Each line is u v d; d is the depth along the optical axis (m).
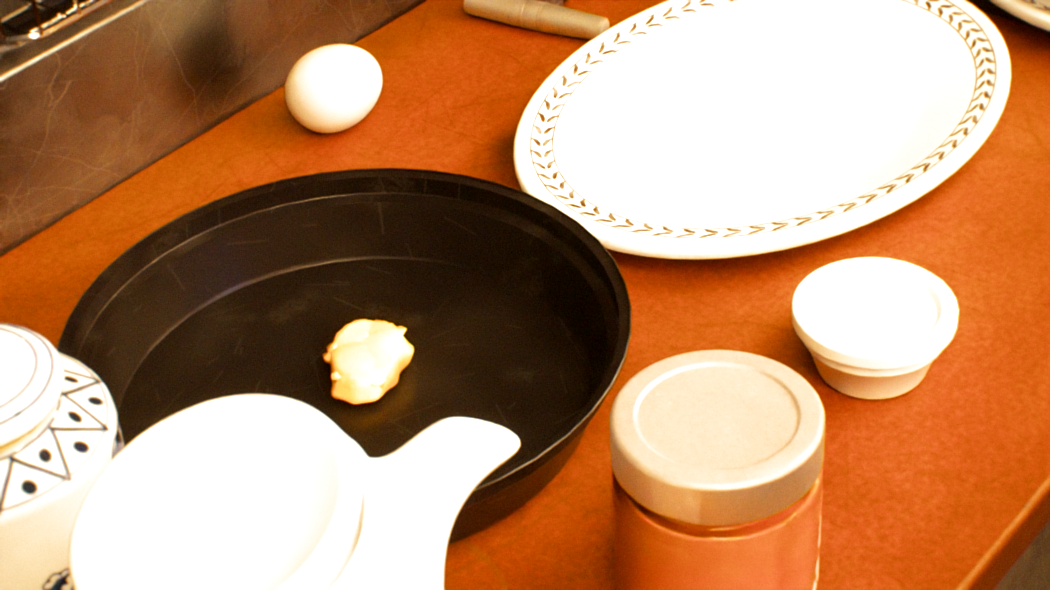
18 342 0.575
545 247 0.797
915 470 0.706
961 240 0.828
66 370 0.593
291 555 0.448
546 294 0.801
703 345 0.778
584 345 0.773
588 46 0.944
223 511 0.471
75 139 0.879
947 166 0.836
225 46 0.939
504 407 0.748
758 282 0.811
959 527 0.678
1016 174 0.869
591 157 0.875
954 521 0.681
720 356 0.639
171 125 0.927
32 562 0.555
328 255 0.837
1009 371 0.750
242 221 0.822
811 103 0.910
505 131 0.927
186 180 0.908
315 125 0.917
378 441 0.735
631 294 0.810
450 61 0.989
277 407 0.475
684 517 0.595
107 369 0.761
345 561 0.449
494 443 0.485
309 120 0.914
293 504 0.462
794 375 0.628
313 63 0.910
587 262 0.780
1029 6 0.958
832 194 0.837
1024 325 0.775
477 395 0.755
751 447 0.600
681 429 0.610
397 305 0.808
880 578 0.660
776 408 0.616
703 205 0.843
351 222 0.833
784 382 0.625
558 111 0.901
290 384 0.768
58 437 0.563
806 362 0.764
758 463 0.593
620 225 0.816
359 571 0.445
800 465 0.593
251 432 0.477
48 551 0.556
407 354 0.767
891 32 0.959
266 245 0.828
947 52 0.932
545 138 0.880
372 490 0.460
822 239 0.805
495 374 0.765
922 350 0.716
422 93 0.963
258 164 0.916
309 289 0.822
